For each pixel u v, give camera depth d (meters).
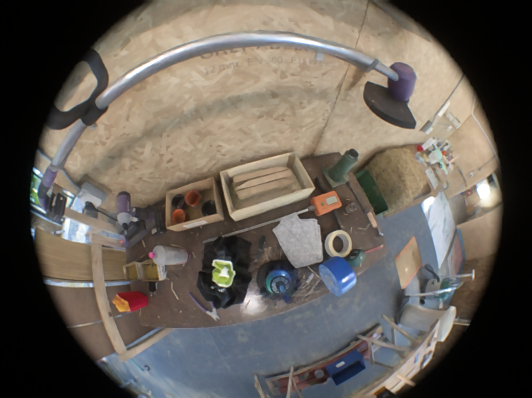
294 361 0.755
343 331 0.876
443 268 0.944
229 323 0.373
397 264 1.121
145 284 0.396
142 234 0.457
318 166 0.638
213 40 0.076
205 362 0.697
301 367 0.692
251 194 0.507
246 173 0.561
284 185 0.526
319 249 0.464
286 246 0.472
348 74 0.249
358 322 0.900
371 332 0.770
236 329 0.920
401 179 0.664
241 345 0.844
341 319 0.941
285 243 0.476
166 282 0.416
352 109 0.399
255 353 0.807
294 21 0.107
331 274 0.352
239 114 0.333
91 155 0.168
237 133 0.398
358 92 0.318
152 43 0.070
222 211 0.527
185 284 0.422
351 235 0.510
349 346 0.747
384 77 0.236
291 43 0.100
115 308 0.251
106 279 0.288
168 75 0.155
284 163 0.588
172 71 0.151
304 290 0.430
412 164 0.688
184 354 0.705
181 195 0.511
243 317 0.387
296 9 0.076
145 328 0.356
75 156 0.117
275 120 0.393
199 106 0.264
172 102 0.219
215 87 0.233
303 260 0.436
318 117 0.420
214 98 0.260
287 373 0.653
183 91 0.208
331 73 0.250
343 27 0.103
